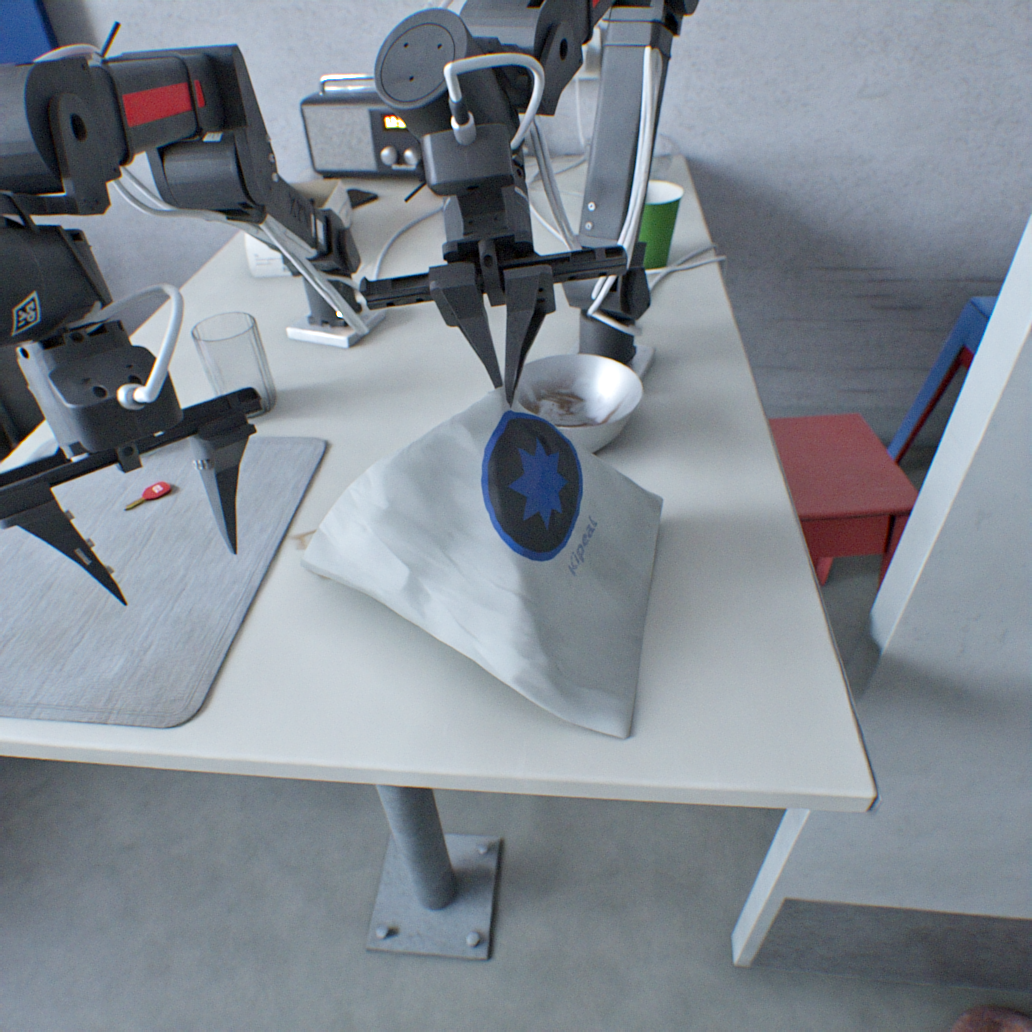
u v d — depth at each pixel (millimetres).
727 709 485
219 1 1384
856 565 1587
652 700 493
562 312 948
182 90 484
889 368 1769
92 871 1149
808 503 1075
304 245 705
